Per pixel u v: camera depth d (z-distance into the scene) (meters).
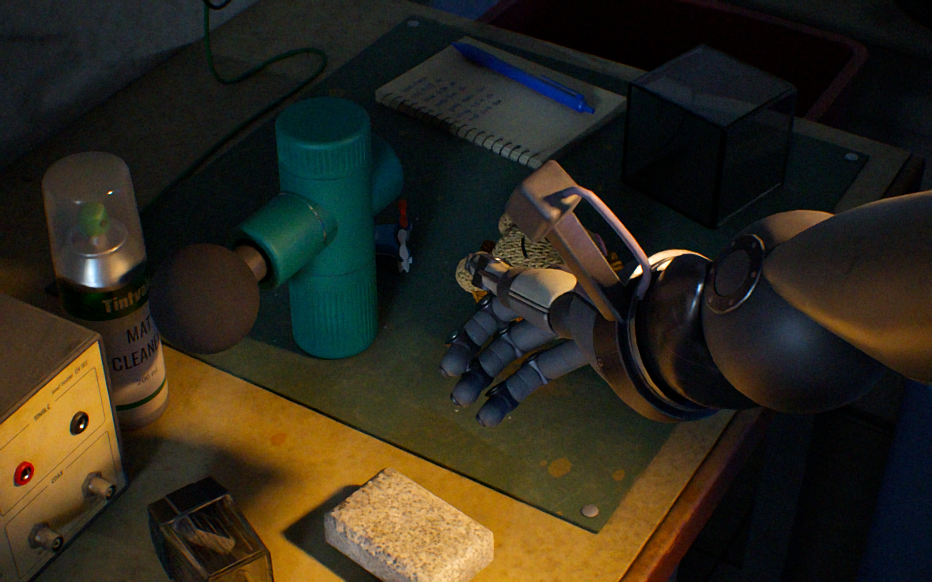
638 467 0.800
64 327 0.721
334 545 0.753
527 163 1.024
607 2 1.400
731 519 2.000
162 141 1.055
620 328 0.562
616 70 1.132
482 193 1.000
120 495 0.777
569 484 0.791
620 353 0.560
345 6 1.212
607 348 0.566
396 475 0.768
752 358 0.499
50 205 0.994
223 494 0.732
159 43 1.135
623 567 0.749
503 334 0.693
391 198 0.842
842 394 0.502
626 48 1.415
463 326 0.685
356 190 0.802
